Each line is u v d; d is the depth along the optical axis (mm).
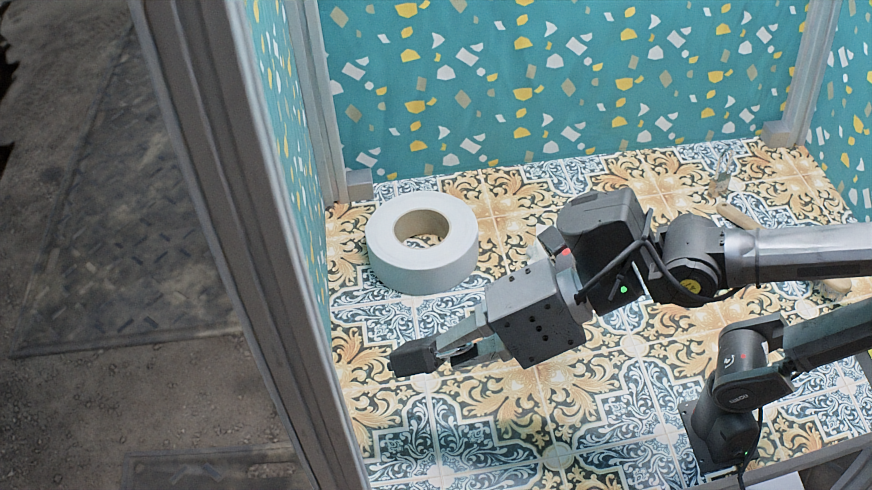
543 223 1088
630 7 1005
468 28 1000
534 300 684
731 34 1056
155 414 1764
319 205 1055
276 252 418
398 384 900
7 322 2005
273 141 403
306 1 893
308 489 1602
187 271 2115
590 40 1038
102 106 2834
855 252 559
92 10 3591
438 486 796
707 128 1187
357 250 1070
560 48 1042
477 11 982
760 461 779
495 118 1117
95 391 1818
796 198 1097
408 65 1029
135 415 1762
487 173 1176
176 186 2411
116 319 1995
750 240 616
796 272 592
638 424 835
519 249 1053
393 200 1063
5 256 2221
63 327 1979
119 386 1829
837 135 1076
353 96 1053
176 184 2415
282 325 477
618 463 800
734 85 1128
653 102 1134
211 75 341
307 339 477
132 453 1671
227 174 384
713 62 1091
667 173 1155
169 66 323
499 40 1020
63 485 1604
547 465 806
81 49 3258
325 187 1114
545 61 1055
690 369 884
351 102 1060
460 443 835
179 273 2116
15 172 2566
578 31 1025
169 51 318
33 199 2433
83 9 3621
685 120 1168
